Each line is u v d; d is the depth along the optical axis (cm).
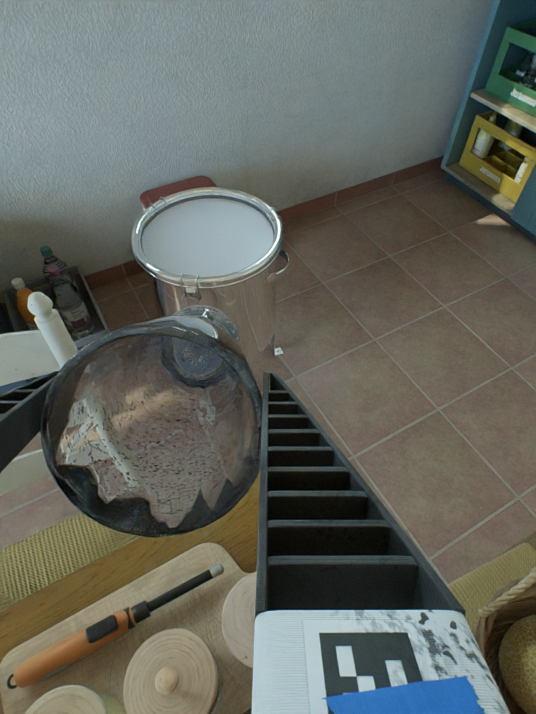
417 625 7.0
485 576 83.3
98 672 46.8
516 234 215.3
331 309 184.6
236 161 181.4
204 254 115.0
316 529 9.3
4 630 50.3
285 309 184.3
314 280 194.7
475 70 199.5
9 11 116.7
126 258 187.5
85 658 47.5
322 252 205.7
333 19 160.6
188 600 50.9
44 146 142.8
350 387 161.8
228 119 167.2
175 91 150.9
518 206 205.2
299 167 199.4
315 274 197.1
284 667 6.4
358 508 10.4
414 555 8.5
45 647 48.1
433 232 215.4
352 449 147.3
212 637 48.8
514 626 70.8
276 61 161.0
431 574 8.0
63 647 45.8
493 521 133.9
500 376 165.5
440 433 151.2
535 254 206.7
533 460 145.8
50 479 140.1
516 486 140.5
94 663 47.3
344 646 6.7
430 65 196.2
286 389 16.6
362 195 231.8
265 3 145.8
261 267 110.3
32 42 123.4
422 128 220.4
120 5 127.4
